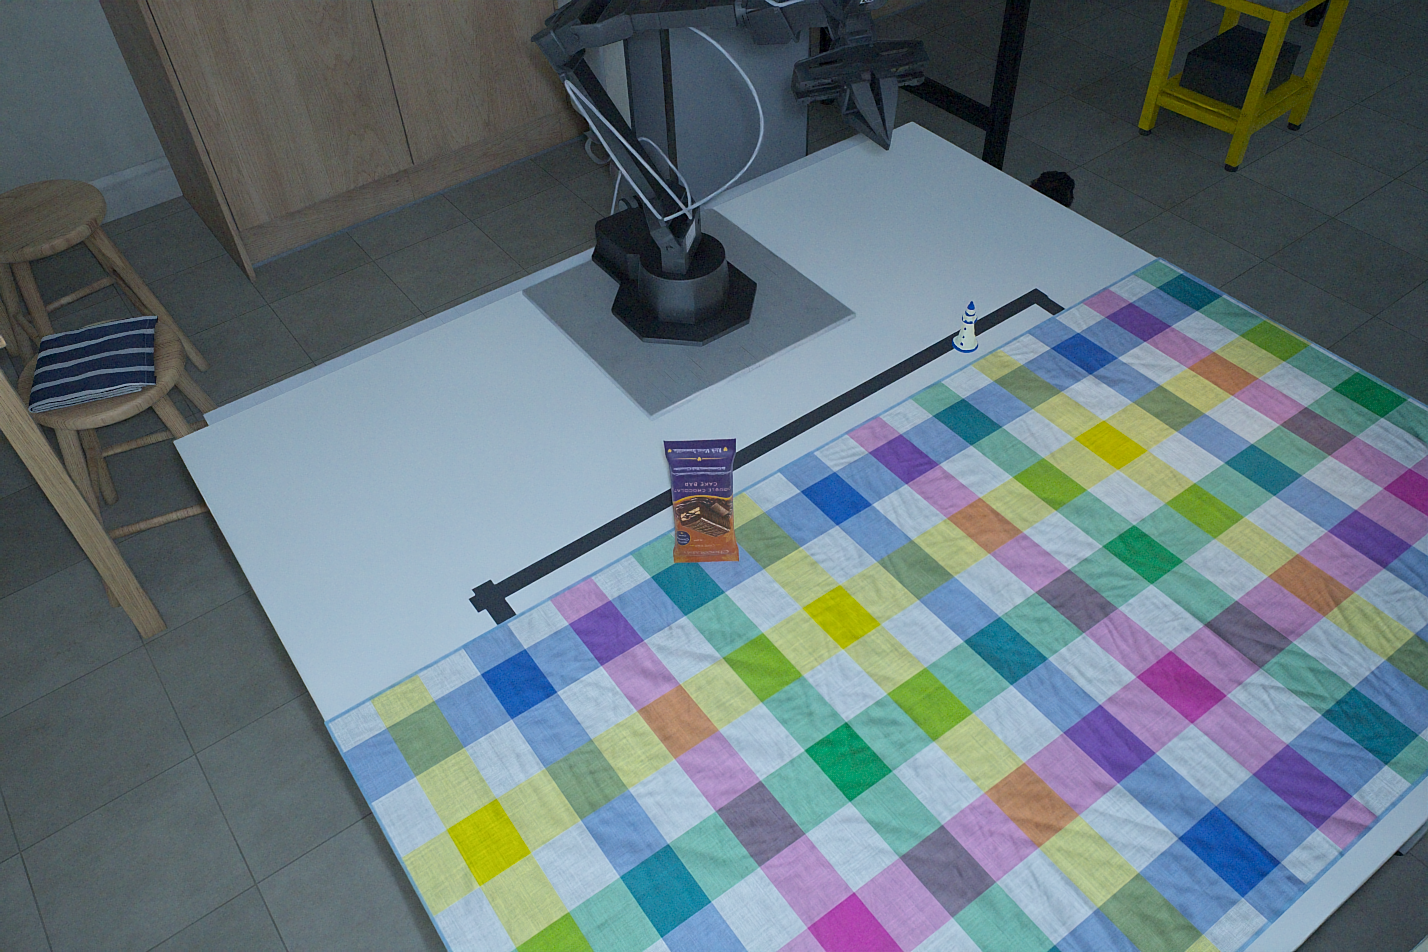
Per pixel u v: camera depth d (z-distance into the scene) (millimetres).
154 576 2283
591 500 1395
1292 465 1382
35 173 3053
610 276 1703
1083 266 1686
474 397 1539
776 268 1699
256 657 2131
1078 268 1683
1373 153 3186
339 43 2760
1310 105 3387
